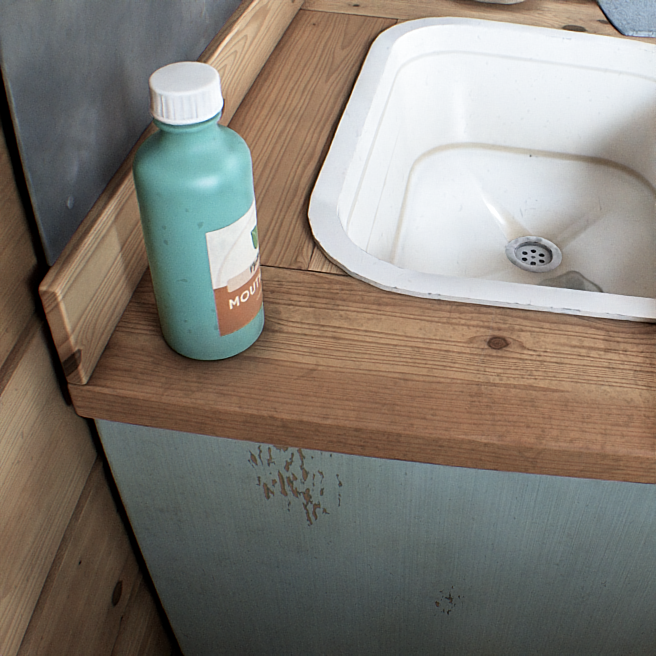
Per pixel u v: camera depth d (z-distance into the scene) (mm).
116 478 504
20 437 407
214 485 504
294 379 459
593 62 854
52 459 447
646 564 553
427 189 824
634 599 583
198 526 534
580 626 609
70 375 422
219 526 533
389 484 498
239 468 492
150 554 560
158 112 375
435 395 466
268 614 608
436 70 841
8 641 391
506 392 475
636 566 555
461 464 461
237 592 588
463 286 532
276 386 453
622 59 853
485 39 840
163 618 661
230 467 492
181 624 628
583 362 502
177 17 522
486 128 882
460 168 860
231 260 424
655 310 541
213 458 487
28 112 351
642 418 475
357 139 644
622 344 519
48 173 379
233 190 403
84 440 492
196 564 566
